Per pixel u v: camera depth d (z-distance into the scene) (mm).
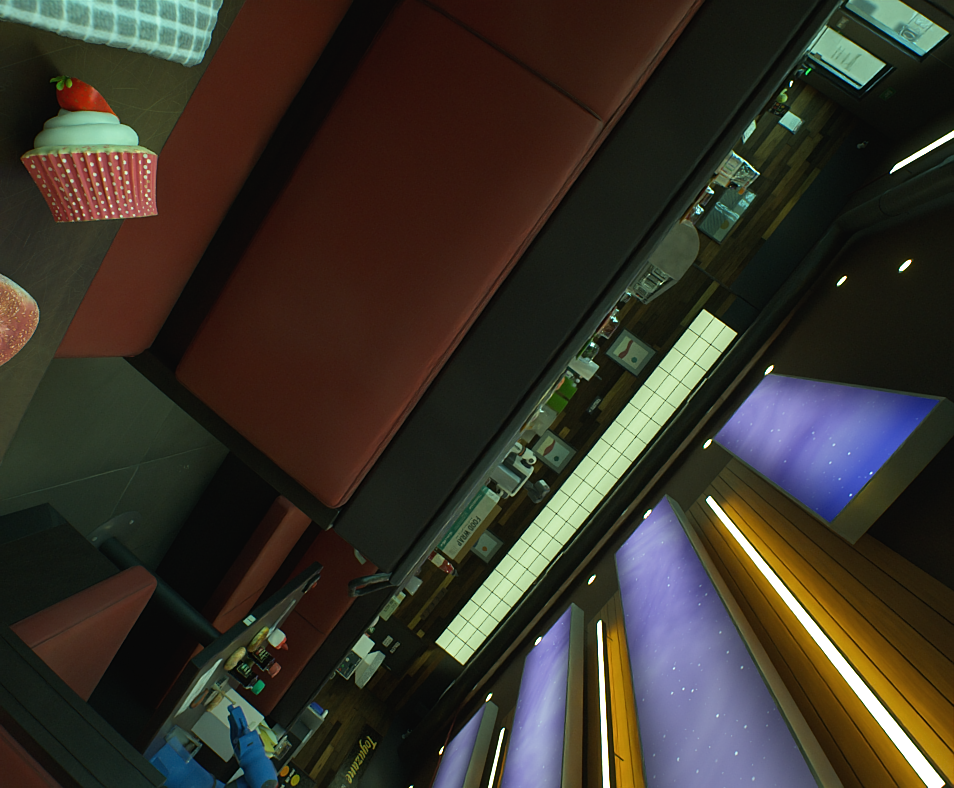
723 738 2335
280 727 3021
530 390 815
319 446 827
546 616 7364
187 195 763
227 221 889
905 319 4026
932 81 6346
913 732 1877
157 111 347
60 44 274
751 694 2373
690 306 7381
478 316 802
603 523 7178
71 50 280
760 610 3208
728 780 2139
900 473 2605
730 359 6722
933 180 4537
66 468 1595
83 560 1532
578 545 7289
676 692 2901
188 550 2596
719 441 5062
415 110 753
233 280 839
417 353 787
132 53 309
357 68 779
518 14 713
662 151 728
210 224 843
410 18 746
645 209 739
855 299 5182
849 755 2041
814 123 7926
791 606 2735
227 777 2626
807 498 3060
